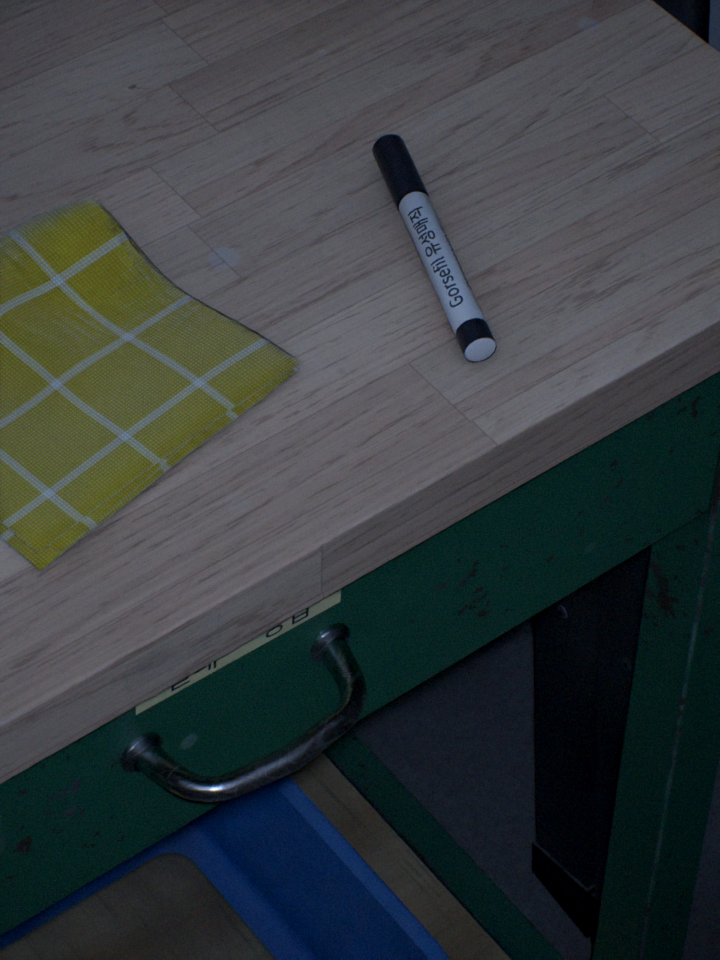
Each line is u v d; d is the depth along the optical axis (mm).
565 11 1345
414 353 1187
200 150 1272
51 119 1285
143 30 1330
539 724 1958
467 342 1175
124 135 1278
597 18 1342
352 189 1256
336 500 1130
